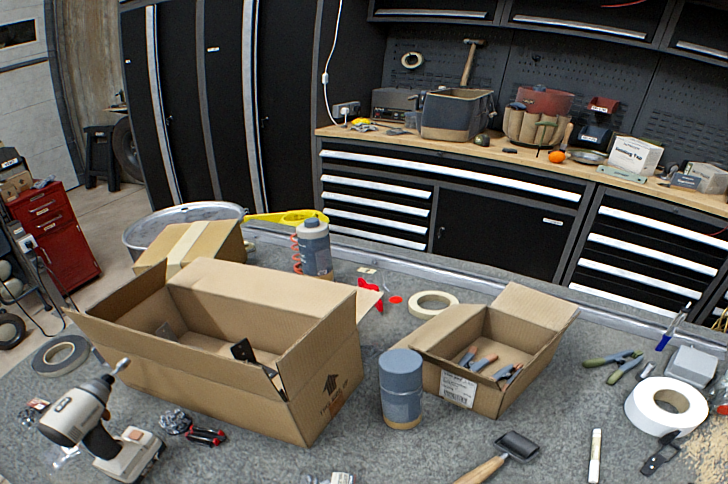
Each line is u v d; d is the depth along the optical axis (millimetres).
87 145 2653
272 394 597
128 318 705
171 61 1510
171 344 534
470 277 1186
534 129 1735
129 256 2271
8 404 647
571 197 1792
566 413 906
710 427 939
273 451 730
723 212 1645
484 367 959
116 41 1805
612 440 874
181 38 1376
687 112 1723
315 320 765
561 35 1540
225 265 814
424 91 1608
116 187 2957
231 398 652
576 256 2063
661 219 1776
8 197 1261
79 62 1972
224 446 716
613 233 1904
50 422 441
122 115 2465
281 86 1609
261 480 685
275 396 601
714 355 1124
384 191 2034
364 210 2165
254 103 1715
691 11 1174
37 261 1474
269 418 676
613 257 2009
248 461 705
